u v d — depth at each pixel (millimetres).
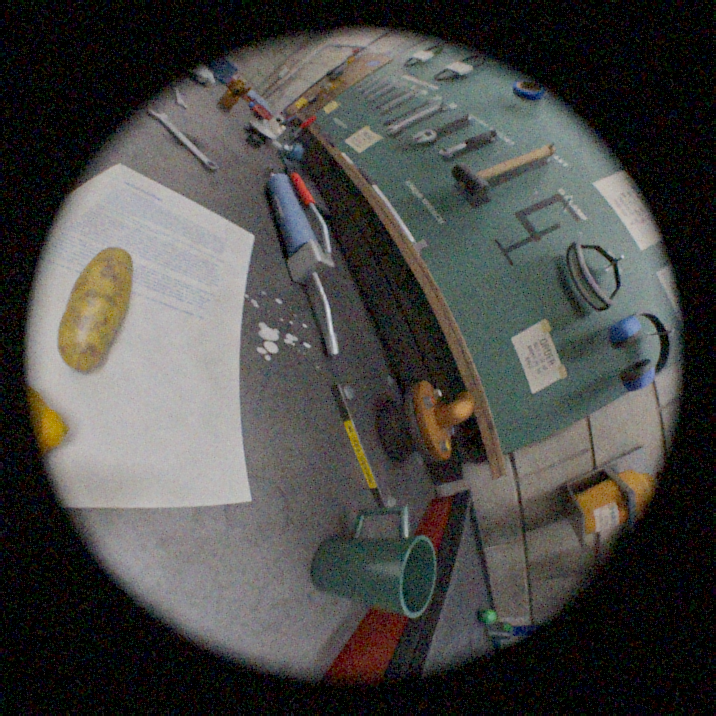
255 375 205
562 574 245
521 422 376
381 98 507
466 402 289
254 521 133
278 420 205
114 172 92
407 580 137
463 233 433
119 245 104
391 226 429
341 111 615
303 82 852
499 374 407
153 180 139
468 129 371
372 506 253
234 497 131
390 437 306
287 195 325
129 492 69
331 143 534
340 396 287
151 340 123
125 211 108
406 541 136
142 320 119
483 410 346
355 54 562
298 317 300
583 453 293
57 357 54
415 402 281
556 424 328
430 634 101
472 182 342
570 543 259
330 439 253
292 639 78
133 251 117
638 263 192
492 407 414
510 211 363
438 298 387
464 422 446
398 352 507
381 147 527
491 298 412
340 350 354
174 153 170
